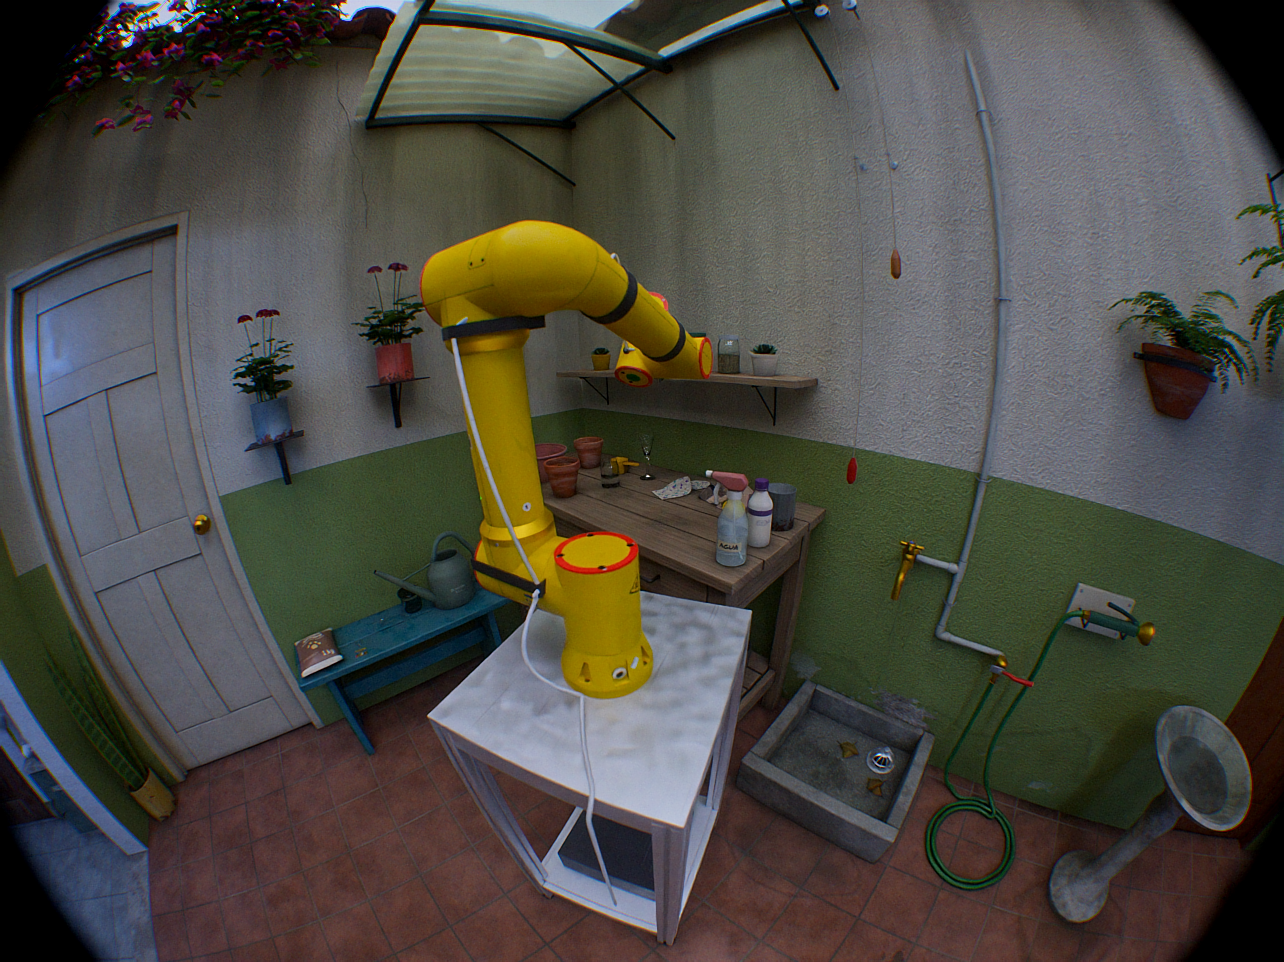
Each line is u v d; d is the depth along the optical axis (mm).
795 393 1178
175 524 818
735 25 773
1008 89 424
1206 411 320
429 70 779
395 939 564
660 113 1158
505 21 621
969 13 356
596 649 541
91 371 477
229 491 937
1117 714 549
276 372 898
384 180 1046
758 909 730
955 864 681
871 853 782
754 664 1430
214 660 947
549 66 953
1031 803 746
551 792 441
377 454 1319
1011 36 320
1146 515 498
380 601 1418
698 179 1165
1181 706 331
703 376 742
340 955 450
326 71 696
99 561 570
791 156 925
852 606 1207
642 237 1412
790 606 1275
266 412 892
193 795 700
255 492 1009
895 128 691
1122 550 560
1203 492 353
